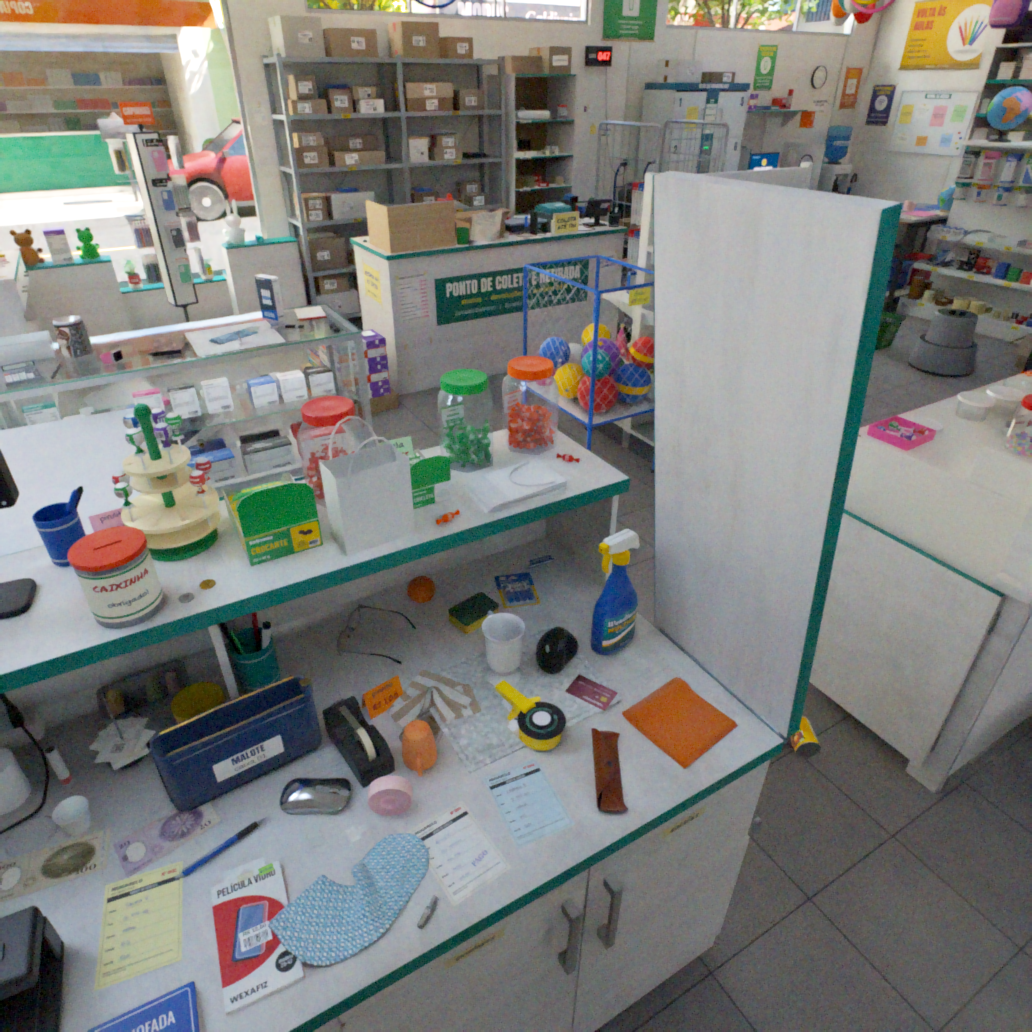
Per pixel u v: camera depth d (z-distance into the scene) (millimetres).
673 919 1378
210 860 1021
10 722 1194
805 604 1030
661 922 1351
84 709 1271
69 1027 837
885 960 1611
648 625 1468
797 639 1077
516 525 1299
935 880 1774
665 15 6487
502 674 1313
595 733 1177
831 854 1837
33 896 975
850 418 839
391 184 5903
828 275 779
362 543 1176
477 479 1351
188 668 1362
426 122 5847
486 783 1136
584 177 6841
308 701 1137
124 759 1137
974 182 5733
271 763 1146
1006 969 1592
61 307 4809
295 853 1031
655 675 1344
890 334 5321
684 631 1374
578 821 1076
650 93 6611
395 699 1279
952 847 1851
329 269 5641
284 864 1016
